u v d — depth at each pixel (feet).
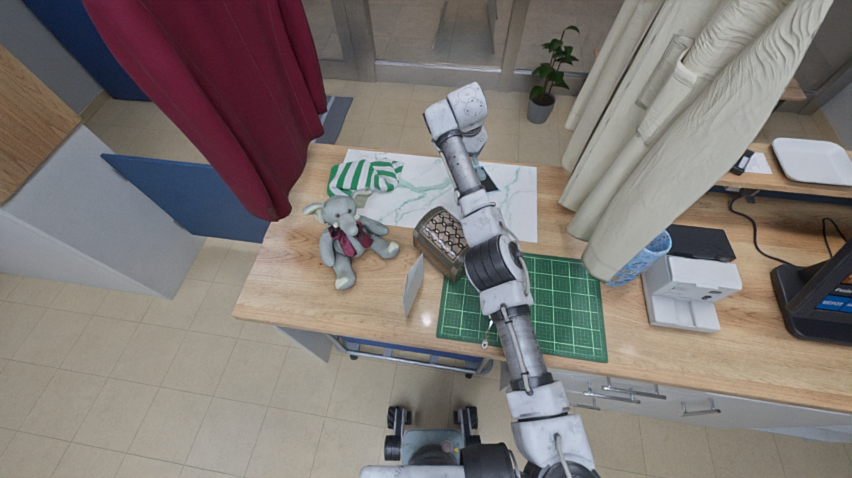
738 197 3.429
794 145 3.126
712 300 2.917
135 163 4.892
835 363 2.794
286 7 2.798
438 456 3.350
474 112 2.383
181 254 6.577
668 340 2.922
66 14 7.530
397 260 3.381
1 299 6.610
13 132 3.867
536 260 3.327
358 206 3.235
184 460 5.186
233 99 2.409
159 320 6.308
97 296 6.585
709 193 3.682
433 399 5.513
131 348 6.063
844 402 2.651
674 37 1.800
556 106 8.933
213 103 2.169
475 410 5.264
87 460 5.221
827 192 2.937
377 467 1.658
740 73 1.392
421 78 9.366
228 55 2.262
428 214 3.152
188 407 5.555
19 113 3.898
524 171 3.906
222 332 6.162
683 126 1.686
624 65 2.268
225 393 5.645
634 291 3.151
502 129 8.562
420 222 3.158
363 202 3.310
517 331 1.941
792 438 5.109
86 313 6.417
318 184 3.897
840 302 2.562
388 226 3.584
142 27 1.635
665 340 2.923
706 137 1.584
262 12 2.610
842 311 2.608
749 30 1.451
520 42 8.078
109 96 9.628
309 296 3.216
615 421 5.285
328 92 9.482
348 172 3.866
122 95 9.388
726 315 3.016
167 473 5.108
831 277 2.451
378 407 5.476
